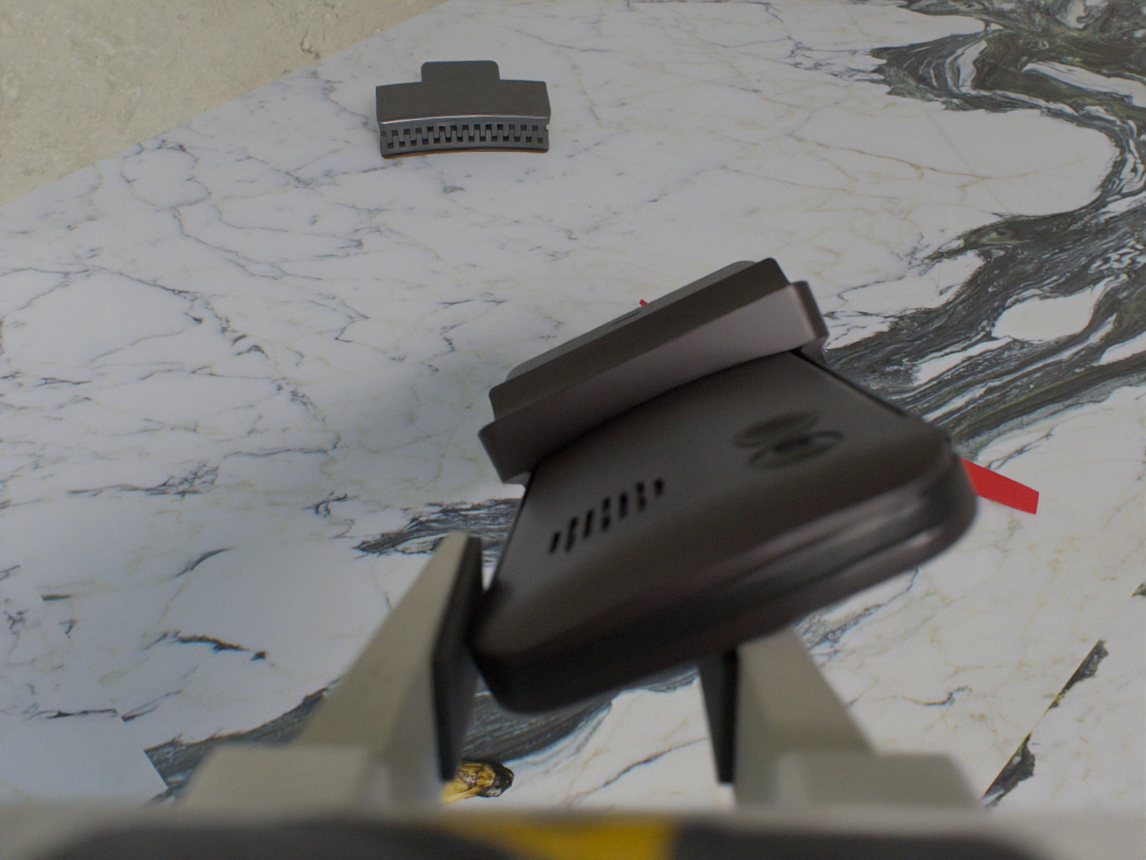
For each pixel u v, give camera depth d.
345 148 0.499
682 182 0.501
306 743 0.082
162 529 0.369
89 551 0.362
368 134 0.507
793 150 0.522
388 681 0.092
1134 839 0.052
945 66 0.576
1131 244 0.497
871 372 0.436
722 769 0.103
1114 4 0.627
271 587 0.358
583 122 0.524
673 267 0.466
